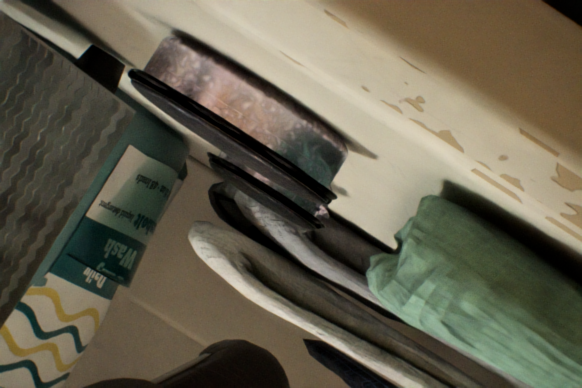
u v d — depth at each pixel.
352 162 0.443
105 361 0.999
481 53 0.318
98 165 0.578
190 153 0.963
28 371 0.798
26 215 0.555
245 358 0.250
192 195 0.983
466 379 0.701
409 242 0.353
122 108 0.572
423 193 0.411
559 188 0.324
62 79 0.532
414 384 0.696
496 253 0.345
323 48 0.323
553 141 0.319
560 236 0.334
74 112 0.548
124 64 0.574
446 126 0.324
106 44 0.558
